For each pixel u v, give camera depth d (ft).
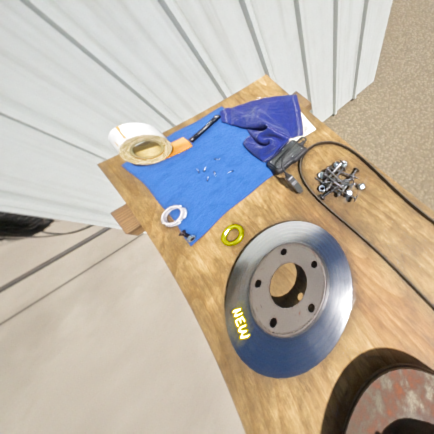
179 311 3.880
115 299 4.025
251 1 2.668
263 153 2.239
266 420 1.490
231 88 3.128
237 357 1.610
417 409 1.365
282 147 2.204
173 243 1.956
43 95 2.159
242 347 1.553
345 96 5.455
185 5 2.318
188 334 3.744
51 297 4.110
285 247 1.711
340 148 2.333
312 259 1.665
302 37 3.369
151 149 2.286
